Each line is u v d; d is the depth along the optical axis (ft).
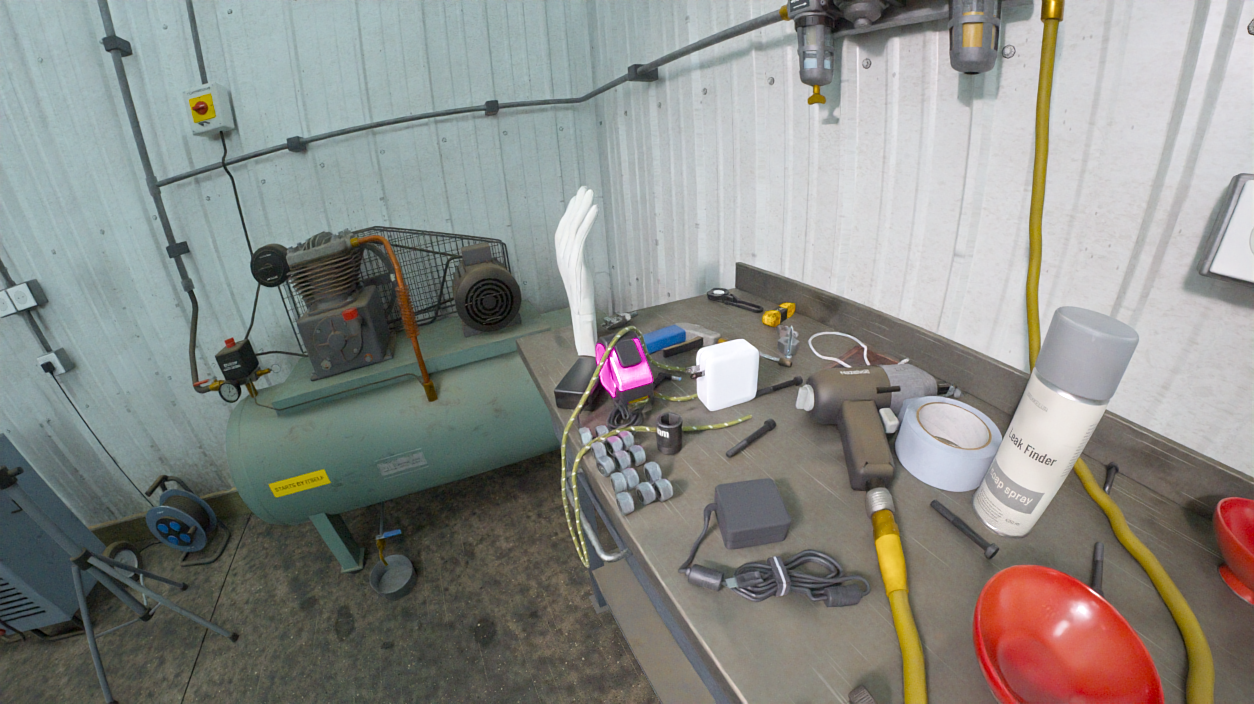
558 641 3.262
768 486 1.090
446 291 4.945
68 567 2.410
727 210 3.086
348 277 3.371
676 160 3.508
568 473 1.776
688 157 3.330
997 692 0.432
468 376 3.853
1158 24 0.576
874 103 1.674
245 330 3.855
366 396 3.513
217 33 2.526
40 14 1.563
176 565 3.544
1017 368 1.382
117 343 3.063
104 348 2.987
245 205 3.401
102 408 3.143
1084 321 0.613
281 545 4.112
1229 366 0.637
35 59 1.688
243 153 3.176
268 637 2.959
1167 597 0.509
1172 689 0.377
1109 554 0.680
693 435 1.467
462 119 4.177
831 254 2.288
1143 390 0.896
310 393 3.202
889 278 1.952
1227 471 0.589
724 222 3.166
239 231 3.468
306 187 3.677
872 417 1.216
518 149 4.605
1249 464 0.596
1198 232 0.659
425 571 3.967
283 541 4.176
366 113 3.621
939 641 0.656
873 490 1.008
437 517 4.725
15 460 2.144
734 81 2.508
